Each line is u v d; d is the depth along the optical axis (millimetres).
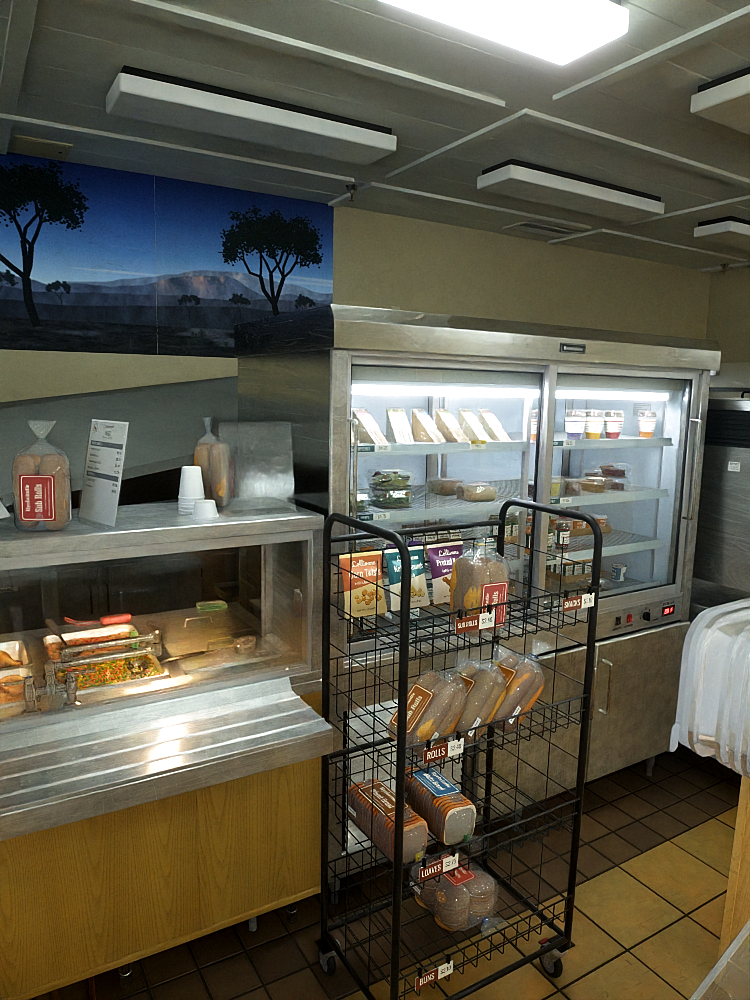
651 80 2620
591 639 1928
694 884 2553
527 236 5343
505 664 1951
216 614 2632
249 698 2019
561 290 5673
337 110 2995
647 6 2112
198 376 4256
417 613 2558
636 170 3694
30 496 1745
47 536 1721
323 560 1918
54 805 1511
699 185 3918
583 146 3360
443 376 2384
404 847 1798
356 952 2221
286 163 3723
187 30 2324
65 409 2960
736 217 4575
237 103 2802
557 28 2074
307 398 2216
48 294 3768
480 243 5195
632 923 2358
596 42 2151
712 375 6502
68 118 3112
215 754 1707
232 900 2122
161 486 2859
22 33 2301
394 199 4392
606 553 2950
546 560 2662
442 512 2482
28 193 3648
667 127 3083
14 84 2703
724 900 2469
